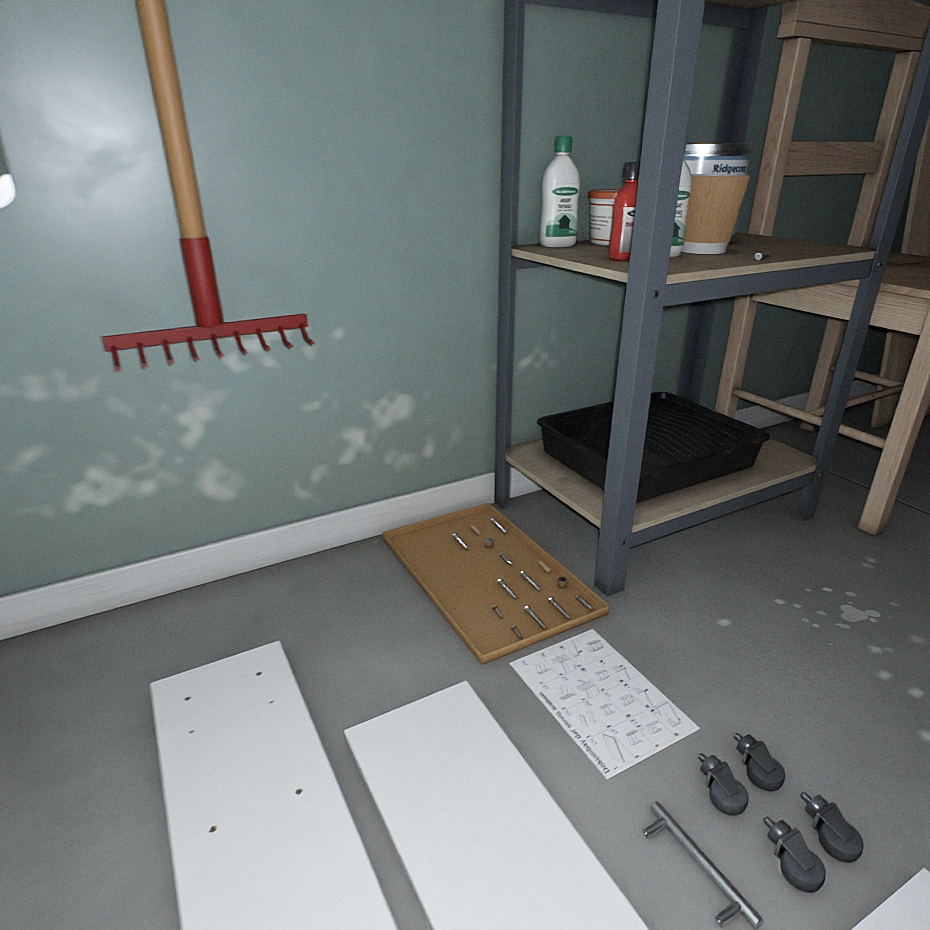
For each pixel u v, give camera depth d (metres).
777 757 0.746
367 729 0.765
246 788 0.695
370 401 1.076
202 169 0.826
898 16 1.186
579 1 0.967
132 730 0.785
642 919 0.589
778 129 1.157
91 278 0.815
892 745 0.761
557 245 1.058
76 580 0.949
